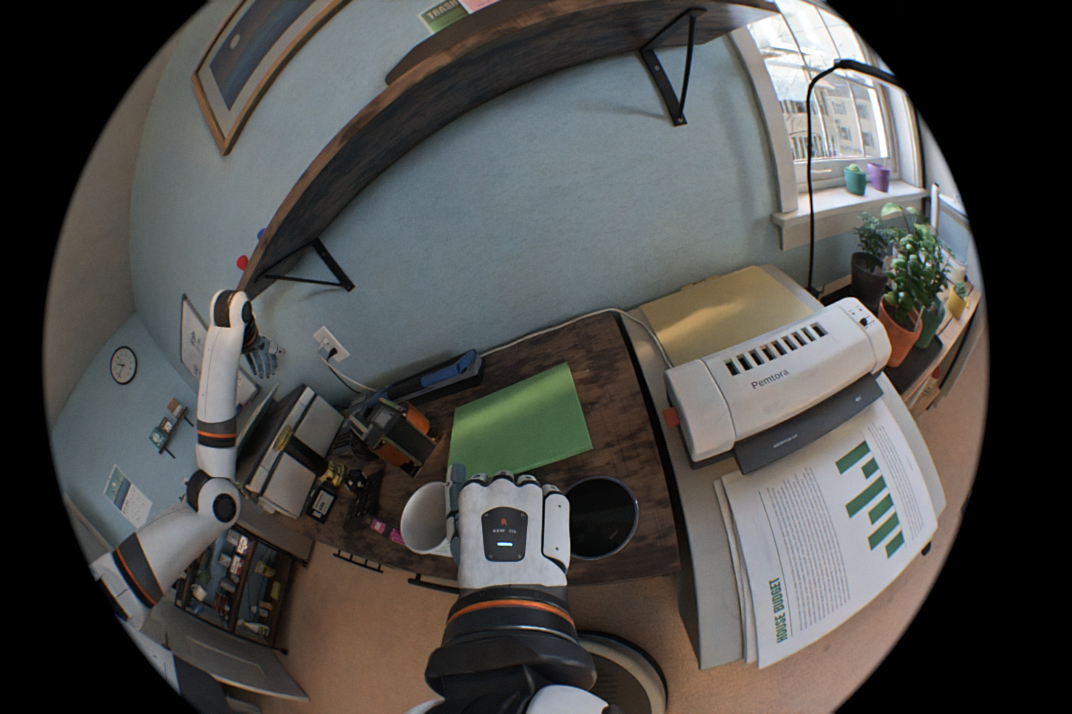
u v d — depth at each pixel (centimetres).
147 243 33.0
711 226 39.4
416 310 58.0
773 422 19.3
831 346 16.8
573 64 23.8
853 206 20.4
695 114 26.2
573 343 49.8
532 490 17.6
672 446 29.2
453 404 54.3
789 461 18.4
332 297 56.3
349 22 14.6
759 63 12.7
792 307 29.8
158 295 52.9
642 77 24.0
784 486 17.2
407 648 68.9
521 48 15.4
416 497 26.5
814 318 20.1
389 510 40.7
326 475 51.3
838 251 32.1
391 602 90.7
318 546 138.6
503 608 7.9
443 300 55.9
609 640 43.4
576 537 24.8
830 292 33.6
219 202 35.0
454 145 35.3
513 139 34.4
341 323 61.5
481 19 12.7
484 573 11.7
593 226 43.5
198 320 61.1
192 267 46.7
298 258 47.1
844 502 10.7
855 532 7.7
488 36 12.0
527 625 7.0
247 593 86.5
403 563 31.3
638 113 28.7
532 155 36.1
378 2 12.6
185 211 32.5
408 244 47.7
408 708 41.8
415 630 76.1
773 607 9.6
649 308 48.7
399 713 38.9
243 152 28.3
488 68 18.1
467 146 35.4
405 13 16.0
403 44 21.1
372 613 87.4
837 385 15.4
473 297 55.1
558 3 8.9
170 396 90.6
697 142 29.6
